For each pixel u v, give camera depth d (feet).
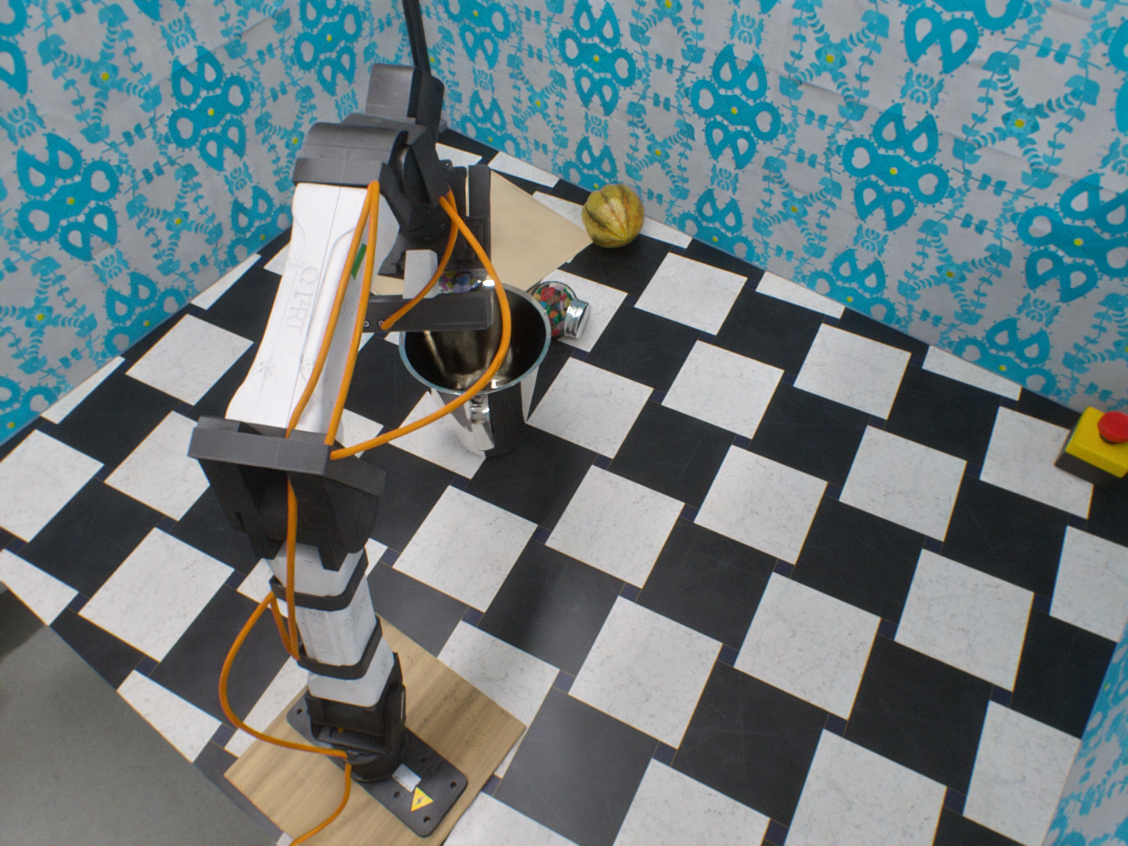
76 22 3.132
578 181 4.600
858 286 3.924
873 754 2.852
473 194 2.631
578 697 2.992
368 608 2.362
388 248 2.058
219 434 1.773
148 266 3.893
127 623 3.199
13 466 3.637
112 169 3.525
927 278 3.664
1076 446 3.361
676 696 2.985
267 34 3.825
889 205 3.533
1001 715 2.915
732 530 3.366
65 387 3.835
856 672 3.018
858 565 3.262
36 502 3.526
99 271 3.700
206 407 3.798
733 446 3.601
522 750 2.891
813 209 3.782
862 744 2.872
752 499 3.446
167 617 3.210
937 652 3.052
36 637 5.977
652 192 4.318
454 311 2.488
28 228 3.352
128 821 5.247
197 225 4.008
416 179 2.097
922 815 2.736
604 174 4.441
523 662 3.072
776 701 2.965
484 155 4.811
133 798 5.326
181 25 3.472
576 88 4.149
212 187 3.975
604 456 3.588
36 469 3.625
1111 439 3.293
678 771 2.837
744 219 4.068
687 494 3.468
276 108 4.060
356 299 1.970
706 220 4.223
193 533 3.421
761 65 3.451
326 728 2.654
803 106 3.462
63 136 3.293
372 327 2.536
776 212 3.921
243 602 3.238
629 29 3.723
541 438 3.651
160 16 3.382
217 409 3.790
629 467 3.552
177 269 4.033
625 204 4.121
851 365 3.843
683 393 3.774
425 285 2.498
